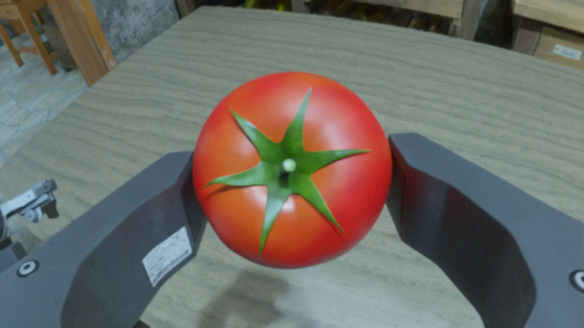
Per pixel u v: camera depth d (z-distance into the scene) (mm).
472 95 582
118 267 71
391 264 385
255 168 85
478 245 67
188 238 94
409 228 91
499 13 1219
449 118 545
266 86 89
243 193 84
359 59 694
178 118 618
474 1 800
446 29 1393
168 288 390
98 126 634
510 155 476
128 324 73
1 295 51
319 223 83
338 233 84
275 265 90
